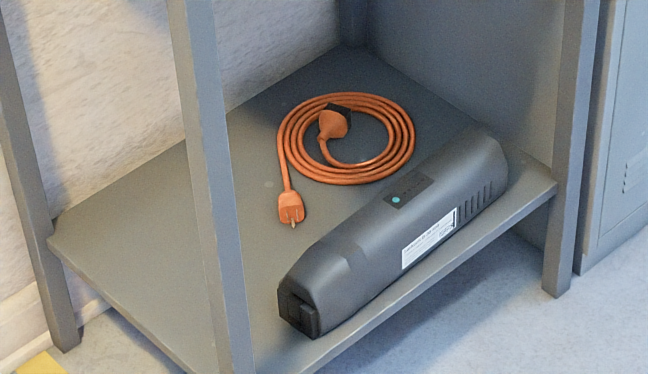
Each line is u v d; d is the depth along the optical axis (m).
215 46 1.359
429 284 1.889
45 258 1.971
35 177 1.882
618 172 2.056
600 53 1.885
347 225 1.829
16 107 1.799
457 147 1.921
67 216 1.981
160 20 1.970
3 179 1.918
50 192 1.990
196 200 1.493
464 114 2.096
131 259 1.921
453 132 2.070
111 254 1.928
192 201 1.992
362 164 2.020
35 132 1.915
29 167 1.866
